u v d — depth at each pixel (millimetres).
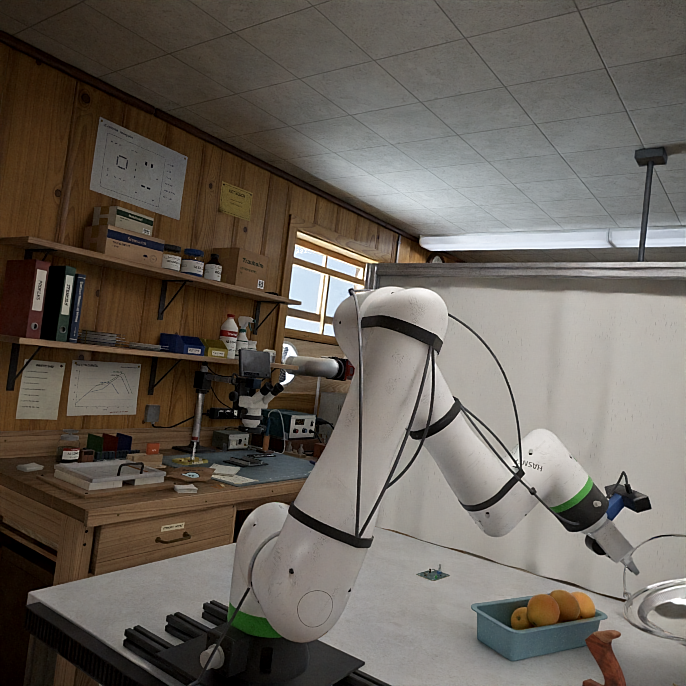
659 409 1616
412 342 834
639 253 2274
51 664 1231
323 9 1613
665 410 1605
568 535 1720
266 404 2459
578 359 1741
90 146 2230
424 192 3136
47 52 2055
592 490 1141
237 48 1875
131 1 1683
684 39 1556
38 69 2058
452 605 1431
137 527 1686
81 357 2265
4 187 1998
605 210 3078
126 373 2425
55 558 1701
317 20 1668
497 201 3142
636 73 1746
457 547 1905
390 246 3965
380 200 3383
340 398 3279
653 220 3151
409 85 1984
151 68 2082
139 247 2223
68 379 2230
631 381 1656
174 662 958
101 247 2132
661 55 1641
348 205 3508
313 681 950
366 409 827
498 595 1534
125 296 2396
